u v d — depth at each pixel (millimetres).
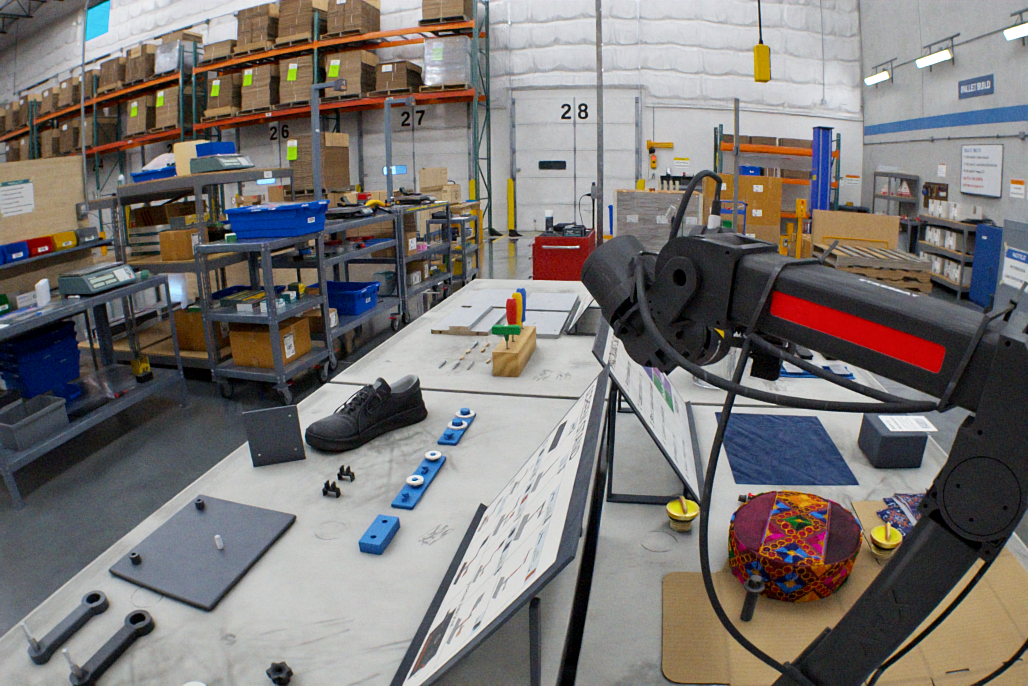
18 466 2117
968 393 264
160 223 4301
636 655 631
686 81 11625
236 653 602
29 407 2465
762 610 684
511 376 1583
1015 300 282
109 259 4145
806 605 681
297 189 10982
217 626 643
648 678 593
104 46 13727
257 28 11469
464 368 1655
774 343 517
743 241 426
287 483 1023
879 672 369
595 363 1685
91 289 2675
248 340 3490
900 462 1009
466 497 997
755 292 375
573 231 4406
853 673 339
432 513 946
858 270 5824
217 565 752
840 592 695
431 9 10806
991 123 6108
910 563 302
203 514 880
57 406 2459
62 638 543
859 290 317
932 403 273
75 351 3499
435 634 611
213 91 12085
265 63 12656
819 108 11250
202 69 11917
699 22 11222
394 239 5010
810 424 1238
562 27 11709
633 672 604
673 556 821
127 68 12319
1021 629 537
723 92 11535
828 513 767
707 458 1115
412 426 1281
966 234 6642
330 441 1135
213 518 871
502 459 1134
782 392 1434
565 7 11554
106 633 585
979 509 250
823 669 361
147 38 13364
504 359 1573
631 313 468
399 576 783
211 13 12897
